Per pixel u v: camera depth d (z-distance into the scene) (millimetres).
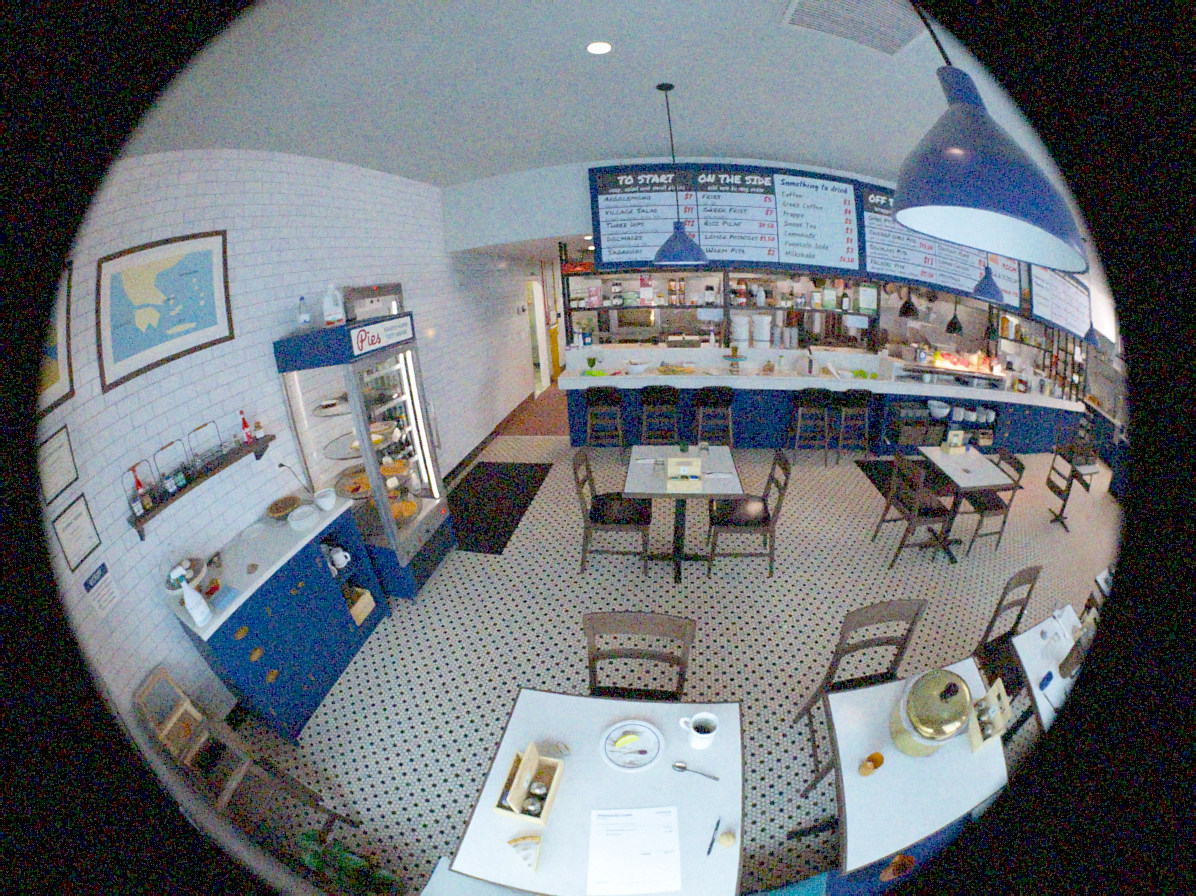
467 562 2977
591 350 4564
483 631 2312
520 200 3598
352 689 1800
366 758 1388
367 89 1302
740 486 2282
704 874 507
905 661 1599
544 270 7329
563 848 633
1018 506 2488
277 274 1896
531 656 2122
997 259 2528
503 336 5616
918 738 595
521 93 1772
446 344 4094
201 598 1061
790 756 1319
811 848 798
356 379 1929
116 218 570
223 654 1083
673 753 895
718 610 2340
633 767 854
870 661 1697
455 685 1913
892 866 311
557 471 4373
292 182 1810
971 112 151
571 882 528
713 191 3156
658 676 1930
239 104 831
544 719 1041
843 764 710
